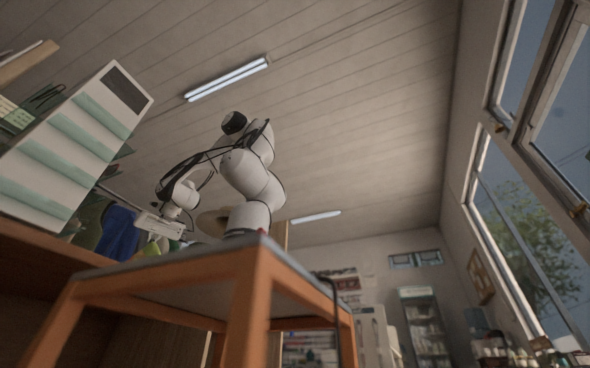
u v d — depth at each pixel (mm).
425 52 2593
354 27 2421
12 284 669
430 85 2883
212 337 1397
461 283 4656
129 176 4341
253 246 287
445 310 4513
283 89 2961
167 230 1073
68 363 840
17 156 566
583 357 1551
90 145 721
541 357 1941
